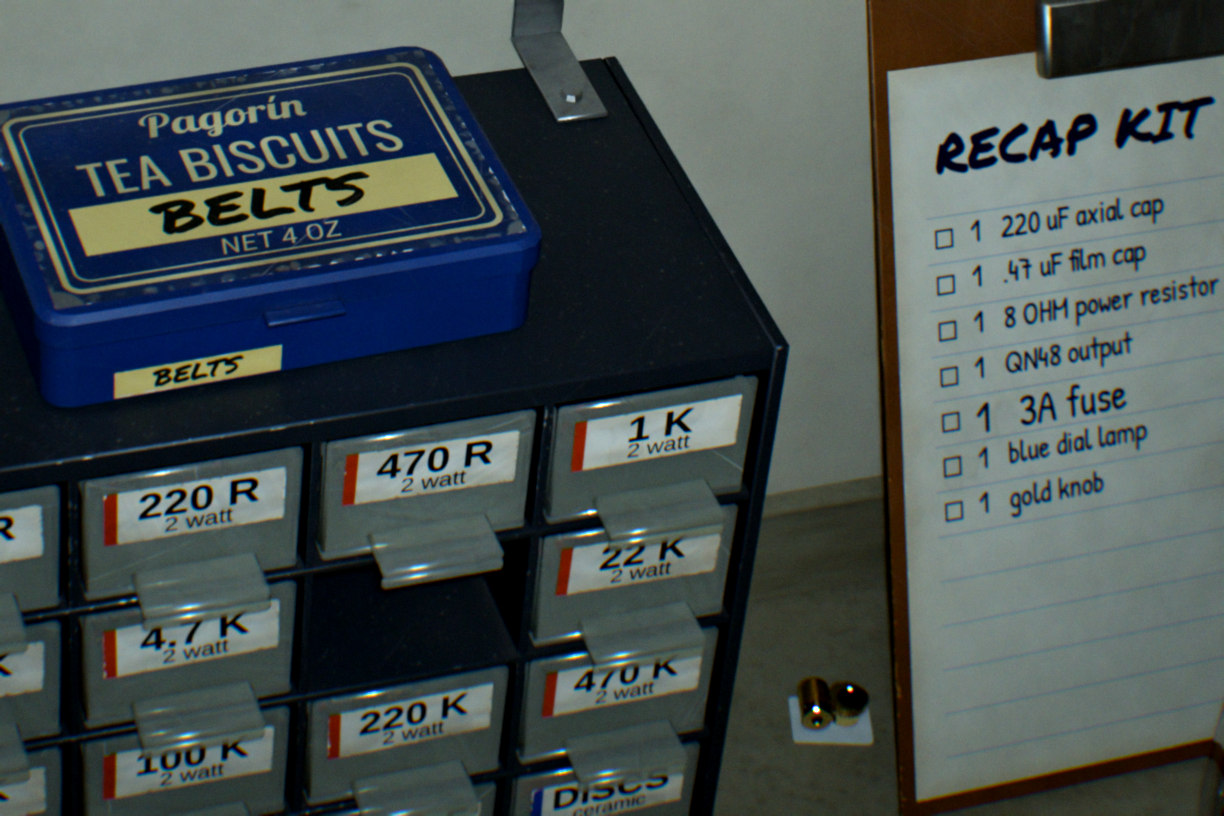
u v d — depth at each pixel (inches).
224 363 36.45
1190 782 47.84
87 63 41.04
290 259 36.43
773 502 49.42
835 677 49.11
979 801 47.04
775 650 49.49
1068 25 45.19
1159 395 46.97
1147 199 46.40
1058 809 47.19
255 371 36.69
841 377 48.84
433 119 38.92
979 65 45.18
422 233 37.03
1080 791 47.52
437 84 39.54
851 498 49.69
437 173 38.02
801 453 49.50
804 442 49.39
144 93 38.88
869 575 50.80
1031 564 46.68
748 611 50.16
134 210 36.94
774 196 46.27
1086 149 45.95
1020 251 45.84
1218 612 47.88
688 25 43.94
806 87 45.29
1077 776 47.53
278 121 38.63
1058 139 45.77
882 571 50.85
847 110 45.79
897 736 46.46
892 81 44.77
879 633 49.98
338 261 36.47
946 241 45.43
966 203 45.44
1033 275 45.97
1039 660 46.97
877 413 49.56
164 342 35.97
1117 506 47.02
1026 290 45.97
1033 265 45.95
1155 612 47.51
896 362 45.49
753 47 44.55
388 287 36.63
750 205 46.21
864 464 50.12
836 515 49.74
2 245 36.78
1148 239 46.51
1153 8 45.59
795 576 50.23
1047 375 46.29
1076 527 46.84
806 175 46.24
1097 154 46.02
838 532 49.98
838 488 49.80
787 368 48.35
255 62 41.90
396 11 42.18
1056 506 46.67
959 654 46.51
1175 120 46.36
